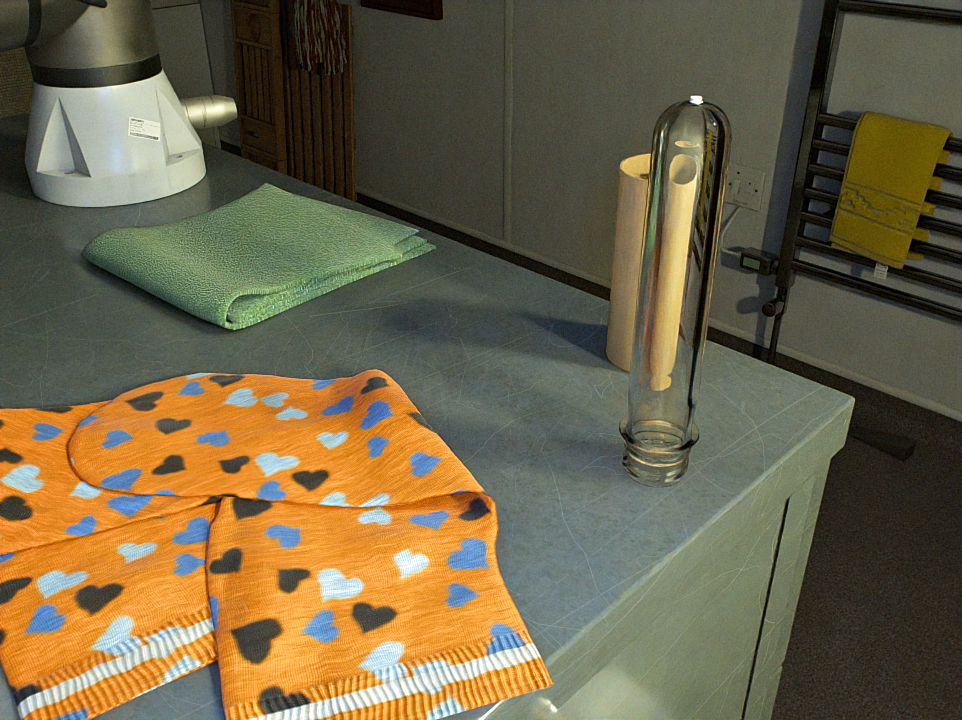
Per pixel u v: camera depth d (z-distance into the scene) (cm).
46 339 49.1
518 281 55.2
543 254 237.0
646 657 37.0
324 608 31.6
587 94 208.1
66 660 29.9
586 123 211.4
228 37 304.1
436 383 45.1
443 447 38.4
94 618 31.2
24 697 28.6
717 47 181.4
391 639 30.6
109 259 55.4
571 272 231.4
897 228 157.0
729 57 180.3
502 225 243.9
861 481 168.0
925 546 152.8
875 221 159.5
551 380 45.3
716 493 37.6
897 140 152.7
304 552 34.1
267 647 30.2
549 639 30.9
